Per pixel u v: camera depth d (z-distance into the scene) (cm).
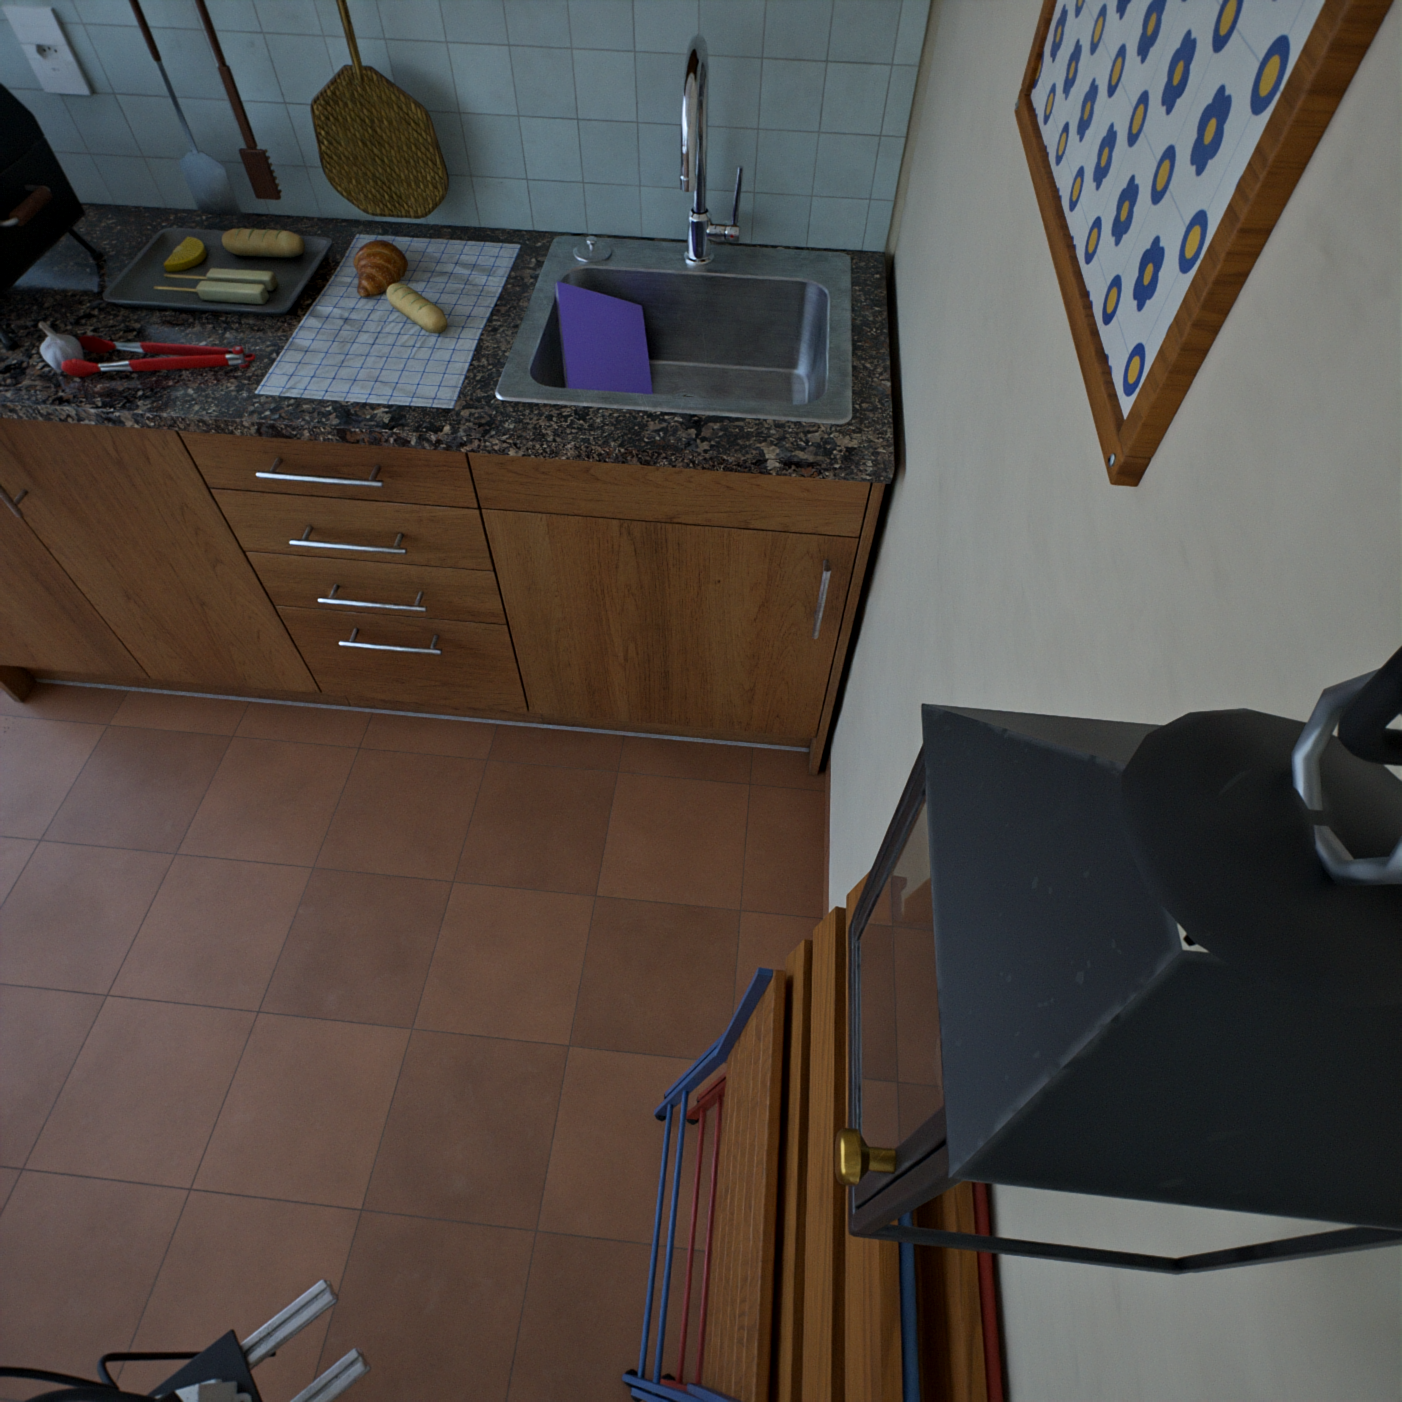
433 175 151.8
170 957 176.3
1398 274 29.9
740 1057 105.8
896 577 127.9
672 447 128.4
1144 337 47.9
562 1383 137.7
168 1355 87.6
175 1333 141.0
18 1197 151.8
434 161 149.9
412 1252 147.6
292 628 177.5
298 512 151.1
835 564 148.2
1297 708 33.3
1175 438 45.1
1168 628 44.1
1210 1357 35.2
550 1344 140.6
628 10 135.5
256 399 134.0
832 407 133.8
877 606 144.3
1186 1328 37.1
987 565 79.0
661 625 165.3
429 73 145.1
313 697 209.1
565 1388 137.4
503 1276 145.8
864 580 163.7
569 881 186.6
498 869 188.0
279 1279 145.3
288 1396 136.5
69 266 155.6
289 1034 167.9
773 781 201.3
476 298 150.7
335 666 186.6
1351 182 32.9
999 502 76.9
